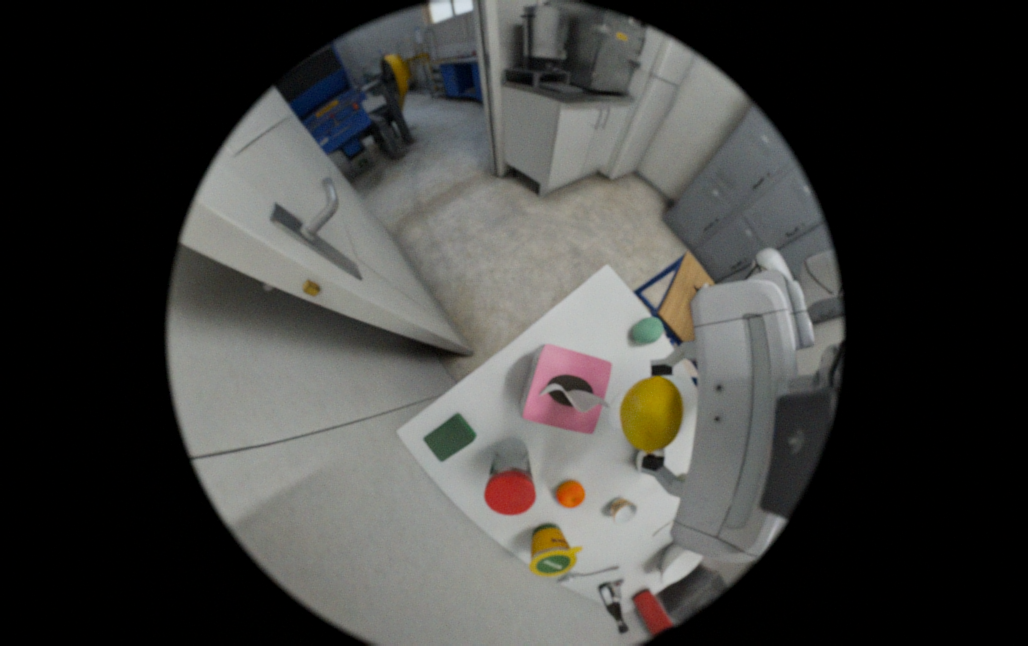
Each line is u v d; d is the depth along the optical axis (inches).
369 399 14.55
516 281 47.76
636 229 50.17
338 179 19.10
